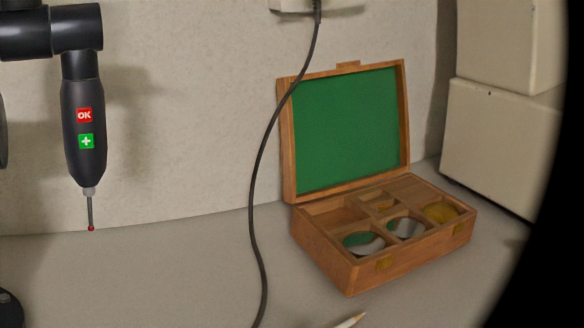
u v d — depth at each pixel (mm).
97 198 576
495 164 349
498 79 365
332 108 498
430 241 315
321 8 499
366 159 484
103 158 352
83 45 340
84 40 338
